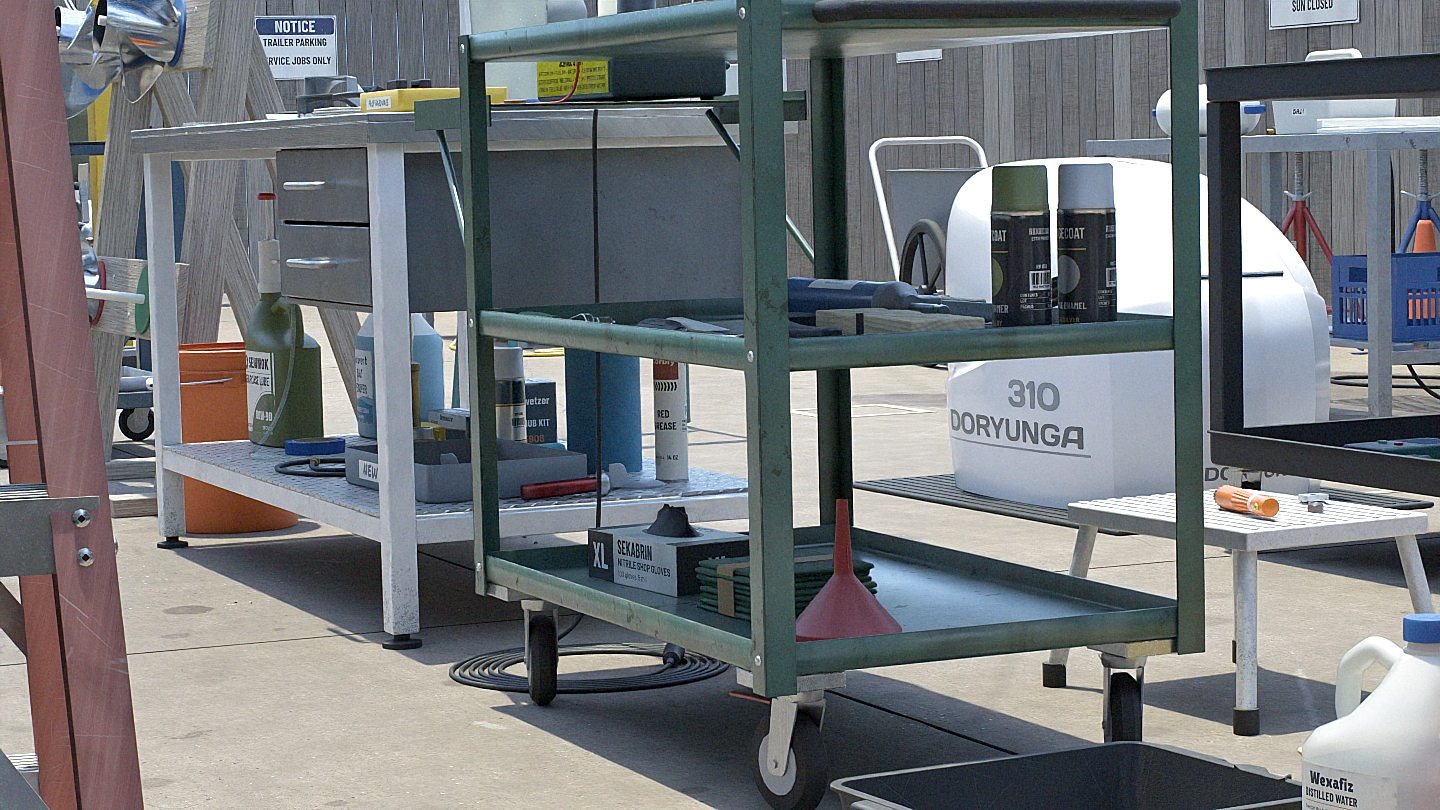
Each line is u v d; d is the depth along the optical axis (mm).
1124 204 6081
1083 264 3430
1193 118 3420
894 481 6642
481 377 4077
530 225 4668
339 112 4856
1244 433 5505
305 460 5410
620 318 4148
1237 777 3022
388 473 4565
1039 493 6116
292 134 4854
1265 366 5869
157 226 5832
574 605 3771
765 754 3371
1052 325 3369
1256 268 5962
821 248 4269
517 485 4783
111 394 7237
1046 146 13883
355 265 4648
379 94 4677
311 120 4754
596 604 3703
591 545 4029
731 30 3252
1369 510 3952
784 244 3226
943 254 10073
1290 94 5174
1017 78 14087
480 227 4062
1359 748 2693
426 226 4600
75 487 1458
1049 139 13851
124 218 7222
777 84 3210
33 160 1485
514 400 5239
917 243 10391
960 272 6381
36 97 1491
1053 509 6056
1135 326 3412
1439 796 2670
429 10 16768
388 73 16698
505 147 4610
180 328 6393
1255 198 12375
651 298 4757
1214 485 5871
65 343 1471
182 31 6537
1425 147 7126
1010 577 3863
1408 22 11396
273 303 5834
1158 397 5866
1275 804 2857
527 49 3811
